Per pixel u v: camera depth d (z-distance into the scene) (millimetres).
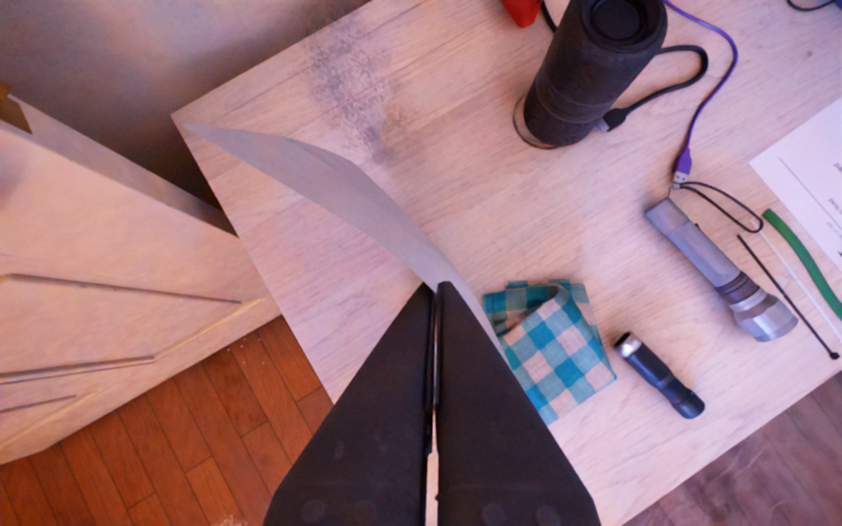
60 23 411
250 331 1154
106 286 512
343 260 449
